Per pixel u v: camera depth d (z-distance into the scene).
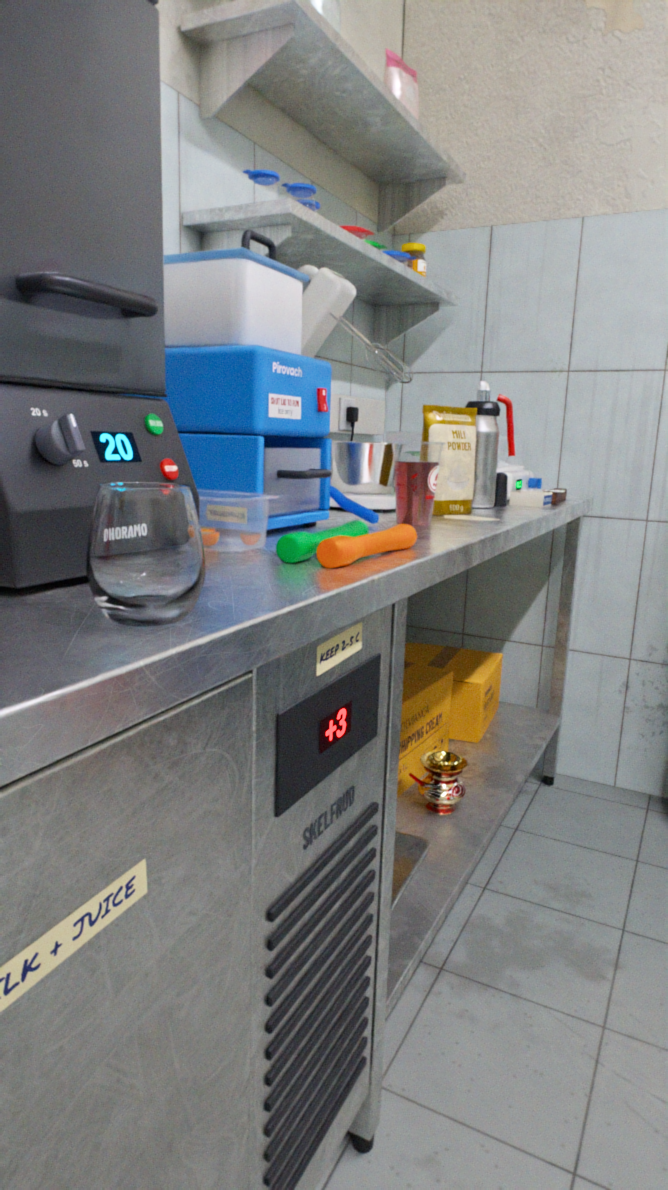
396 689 0.903
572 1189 1.009
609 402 2.031
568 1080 1.182
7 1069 0.409
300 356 1.038
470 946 1.489
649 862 1.813
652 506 2.028
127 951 0.490
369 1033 0.968
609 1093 1.161
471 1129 1.092
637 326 1.967
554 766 2.183
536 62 1.971
